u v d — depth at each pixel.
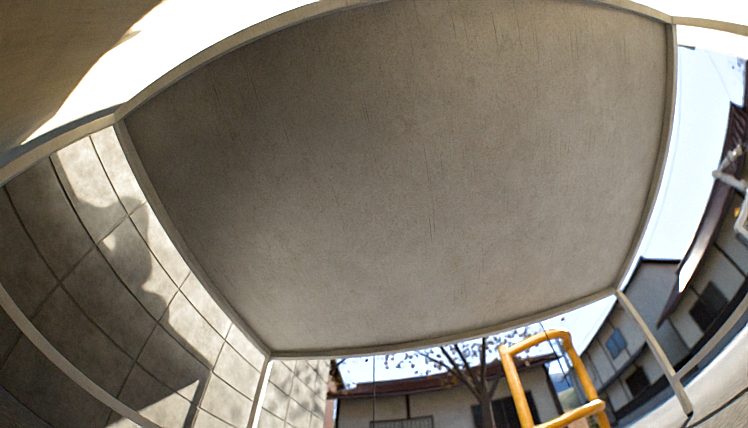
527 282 0.895
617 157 0.608
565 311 0.977
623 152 0.596
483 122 0.586
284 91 0.547
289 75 0.527
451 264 0.832
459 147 0.623
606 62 0.457
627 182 0.653
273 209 0.720
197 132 0.587
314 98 0.560
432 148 0.626
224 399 0.984
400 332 1.042
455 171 0.659
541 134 0.593
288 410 1.486
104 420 0.371
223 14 0.524
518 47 0.477
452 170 0.657
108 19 0.227
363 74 0.532
